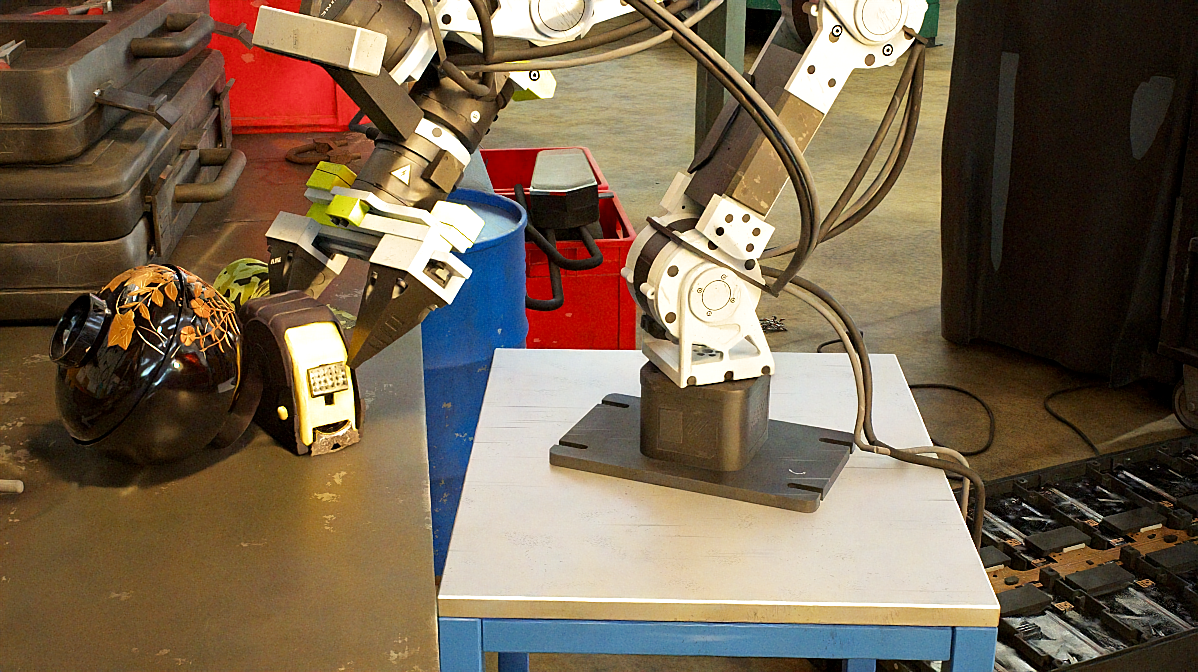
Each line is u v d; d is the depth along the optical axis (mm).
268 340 969
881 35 1095
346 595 815
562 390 1329
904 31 1112
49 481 938
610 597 1009
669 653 1021
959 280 3489
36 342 1152
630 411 1263
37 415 1029
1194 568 2386
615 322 3405
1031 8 3266
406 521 892
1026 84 3314
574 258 3342
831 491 1153
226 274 1146
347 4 968
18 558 850
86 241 1160
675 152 5333
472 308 2463
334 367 965
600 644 1021
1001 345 3646
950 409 3297
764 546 1074
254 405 962
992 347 3634
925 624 1007
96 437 908
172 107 1233
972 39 3361
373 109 985
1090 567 2392
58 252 1158
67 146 1148
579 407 1295
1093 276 3290
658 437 1173
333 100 1751
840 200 1127
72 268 1163
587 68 6681
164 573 835
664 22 964
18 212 1145
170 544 865
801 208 994
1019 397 3358
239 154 1446
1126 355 3227
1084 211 3270
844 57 1102
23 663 754
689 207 1163
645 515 1116
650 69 6667
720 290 1118
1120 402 3335
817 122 1106
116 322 901
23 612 798
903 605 1003
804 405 1301
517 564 1049
